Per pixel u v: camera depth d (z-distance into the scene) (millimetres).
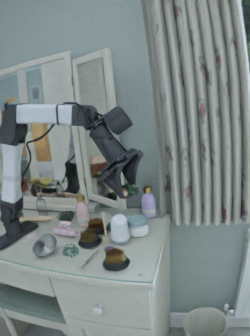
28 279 701
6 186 776
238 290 995
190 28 708
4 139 713
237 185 800
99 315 669
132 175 749
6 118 695
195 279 1091
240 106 750
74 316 700
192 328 1045
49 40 955
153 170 1001
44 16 929
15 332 978
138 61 900
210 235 1015
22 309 873
